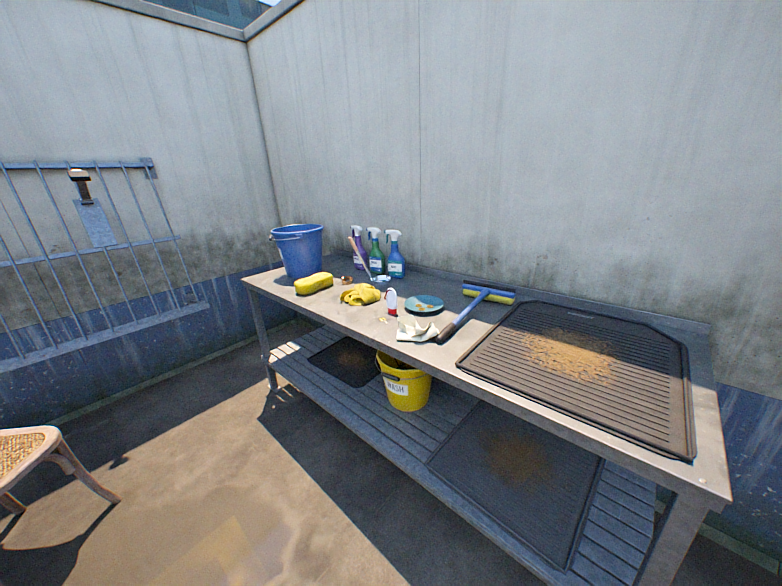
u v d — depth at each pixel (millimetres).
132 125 1753
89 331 1805
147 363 2057
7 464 979
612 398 696
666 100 851
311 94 1809
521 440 1201
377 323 1110
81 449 1599
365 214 1812
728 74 768
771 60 721
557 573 815
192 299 2171
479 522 941
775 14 700
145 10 1683
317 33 1633
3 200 1476
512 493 1012
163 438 1637
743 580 982
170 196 1955
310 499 1287
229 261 2311
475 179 1288
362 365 1728
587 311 1096
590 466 1089
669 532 577
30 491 1393
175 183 1960
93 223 1631
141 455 1542
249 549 1125
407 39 1303
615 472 1070
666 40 818
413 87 1352
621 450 577
